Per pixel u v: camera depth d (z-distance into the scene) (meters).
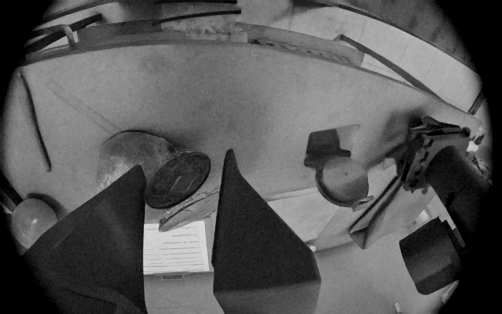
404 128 0.256
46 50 0.185
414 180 0.197
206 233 0.336
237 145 0.213
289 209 0.321
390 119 0.234
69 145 0.161
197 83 0.156
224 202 0.061
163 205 0.085
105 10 0.597
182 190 0.089
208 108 0.175
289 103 0.188
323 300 0.525
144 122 0.169
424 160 0.174
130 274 0.080
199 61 0.143
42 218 0.175
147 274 0.475
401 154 0.275
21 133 0.130
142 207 0.103
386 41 0.952
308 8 0.789
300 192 0.301
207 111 0.177
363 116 0.220
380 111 0.220
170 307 0.453
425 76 1.191
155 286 0.488
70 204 0.223
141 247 0.095
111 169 0.140
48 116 0.132
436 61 1.089
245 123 0.195
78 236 0.057
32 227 0.157
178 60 0.138
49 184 0.187
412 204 0.511
